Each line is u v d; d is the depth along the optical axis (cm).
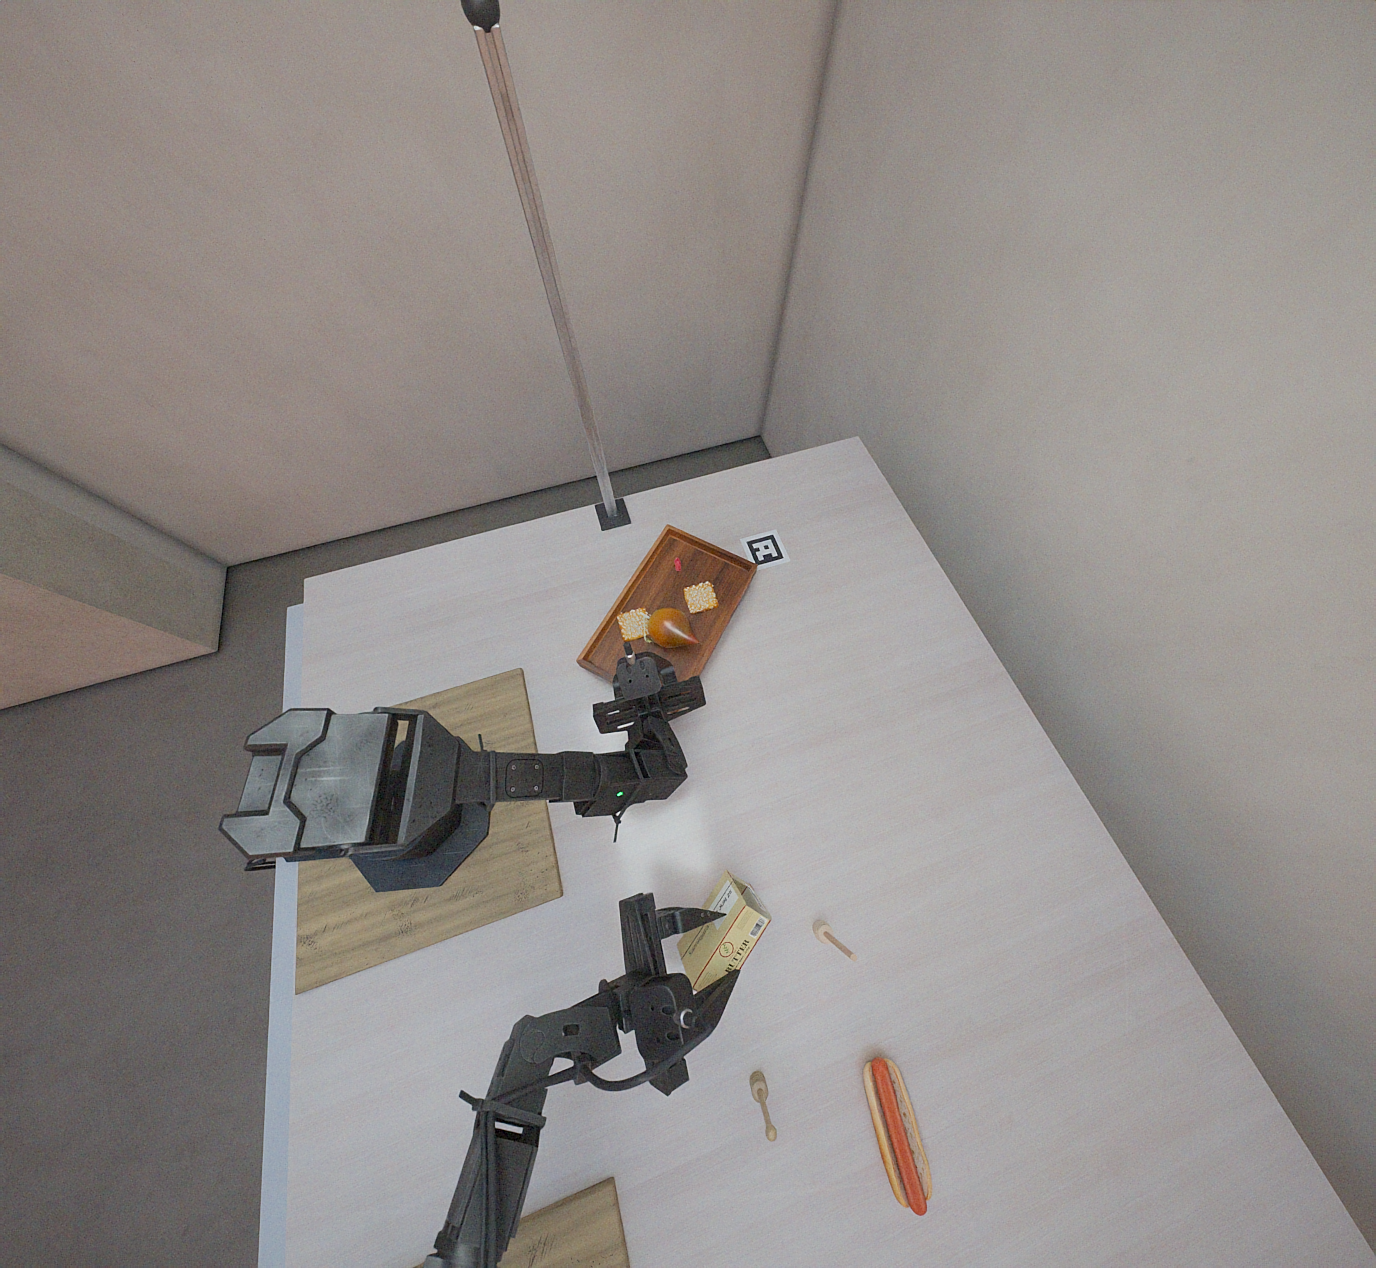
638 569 81.9
